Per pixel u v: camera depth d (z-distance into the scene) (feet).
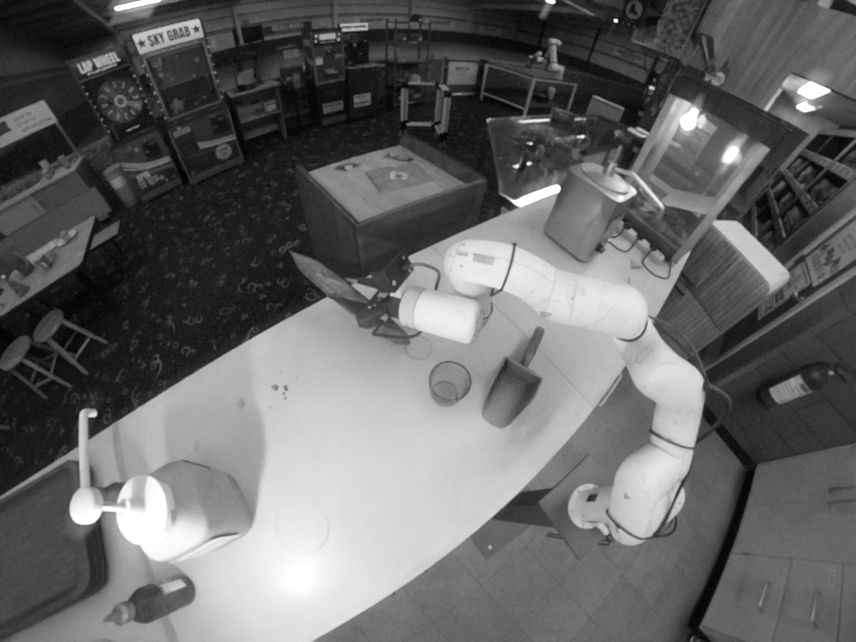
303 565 1.352
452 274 1.435
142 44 5.076
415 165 3.755
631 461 1.226
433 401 2.027
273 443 1.776
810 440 2.948
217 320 6.080
